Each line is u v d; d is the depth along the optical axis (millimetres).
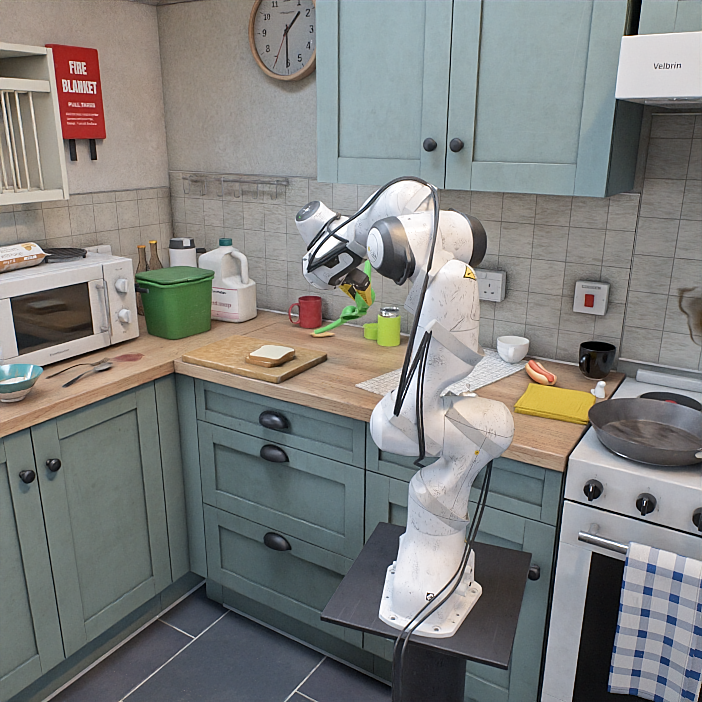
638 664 1391
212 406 2027
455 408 1186
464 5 1600
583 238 1897
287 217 2423
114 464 1938
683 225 1755
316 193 2331
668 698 1380
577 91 1525
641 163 1778
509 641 1177
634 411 1598
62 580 1842
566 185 1582
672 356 1852
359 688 2001
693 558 1350
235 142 2471
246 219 2526
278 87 2312
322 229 1532
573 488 1454
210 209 2608
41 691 1926
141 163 2567
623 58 1328
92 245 2435
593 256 1895
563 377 1899
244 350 2042
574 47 1505
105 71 2369
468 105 1656
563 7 1496
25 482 1663
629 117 1616
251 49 2276
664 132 1723
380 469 1739
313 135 2287
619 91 1347
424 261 1137
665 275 1809
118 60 2406
